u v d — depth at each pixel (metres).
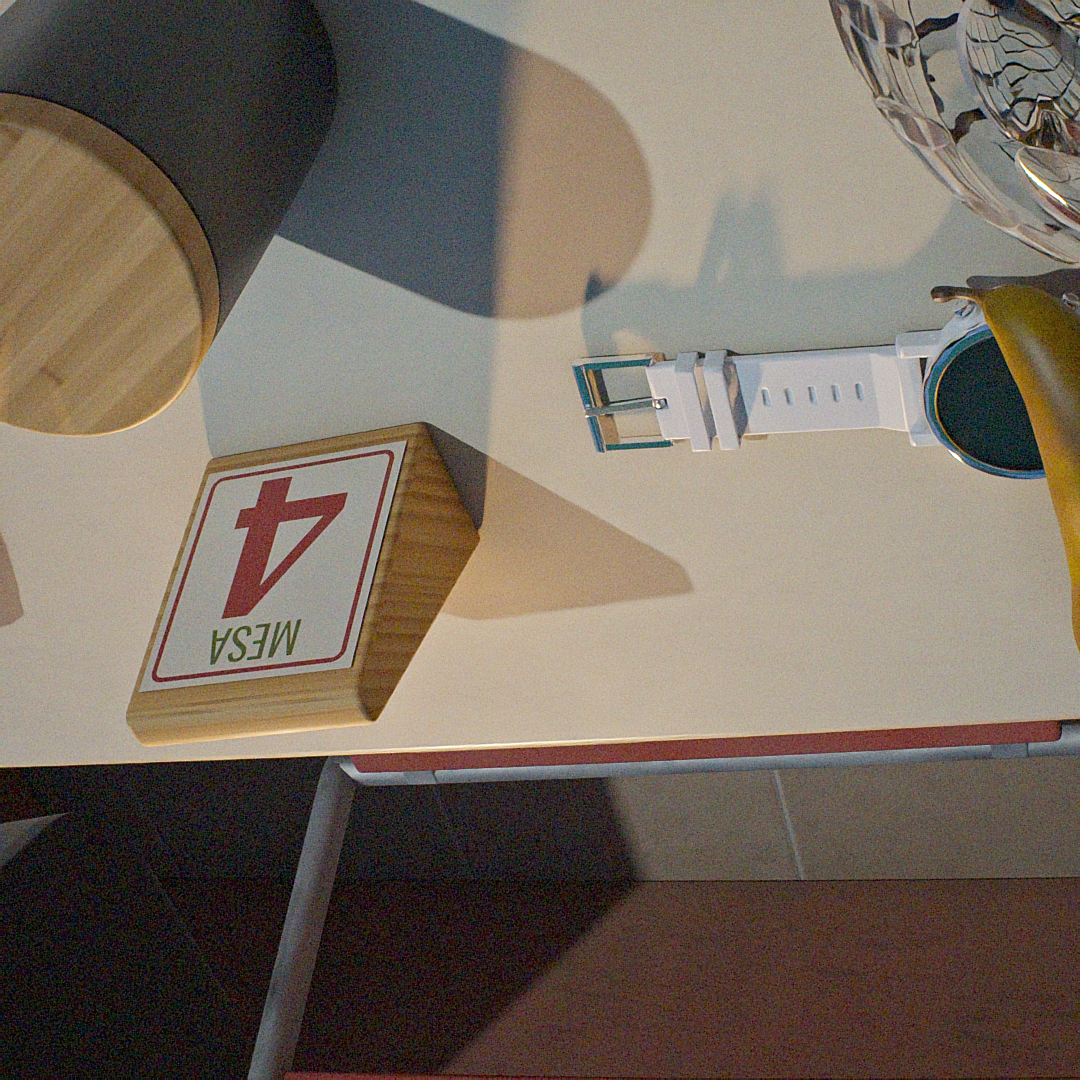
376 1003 1.800
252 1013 1.826
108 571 0.585
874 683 0.550
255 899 1.944
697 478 0.512
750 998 1.699
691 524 0.524
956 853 1.722
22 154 0.361
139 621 0.597
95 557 0.582
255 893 1.951
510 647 0.571
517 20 0.432
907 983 1.668
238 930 1.916
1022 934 1.677
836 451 0.497
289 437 0.532
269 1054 1.017
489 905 1.862
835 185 0.444
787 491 0.509
